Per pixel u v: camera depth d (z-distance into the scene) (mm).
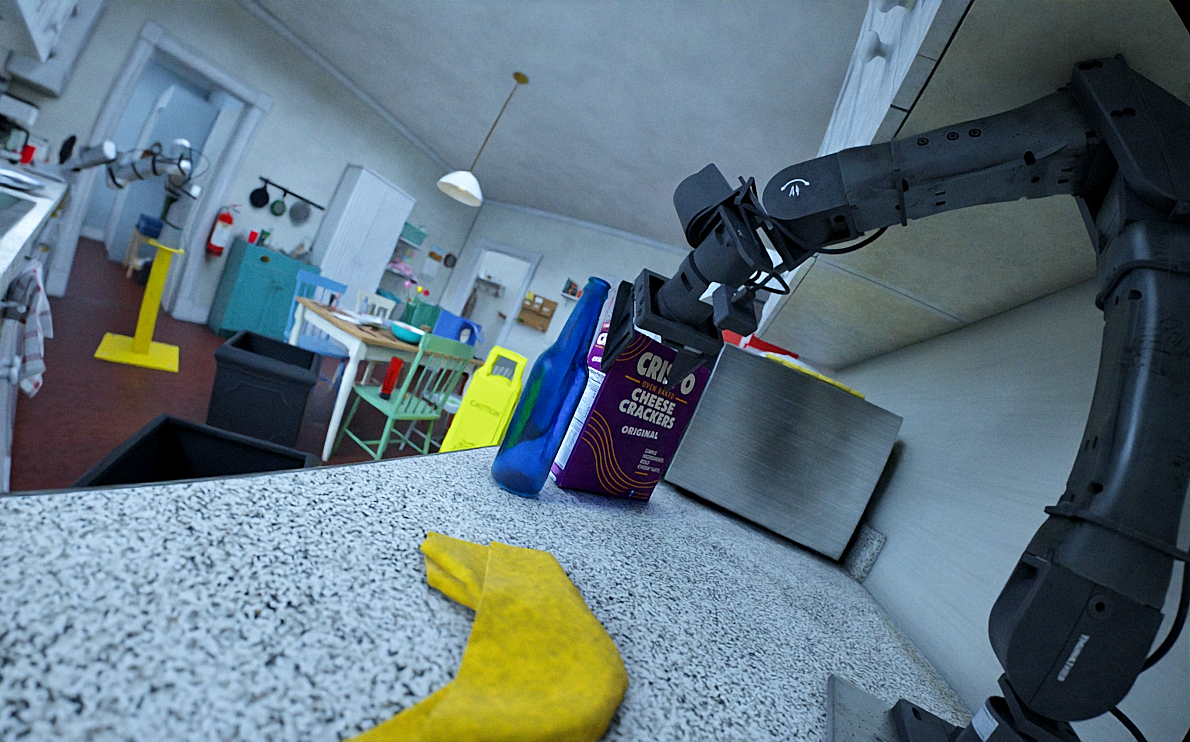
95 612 73
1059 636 86
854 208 231
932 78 189
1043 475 243
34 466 656
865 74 461
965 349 461
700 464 637
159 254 1583
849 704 181
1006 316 373
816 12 1040
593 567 290
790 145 1897
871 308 622
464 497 317
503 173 4216
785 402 595
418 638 152
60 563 75
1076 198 140
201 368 1979
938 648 281
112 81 1342
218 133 2554
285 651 111
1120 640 65
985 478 331
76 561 81
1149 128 70
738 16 1236
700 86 1779
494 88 2519
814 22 1088
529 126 2944
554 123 2766
